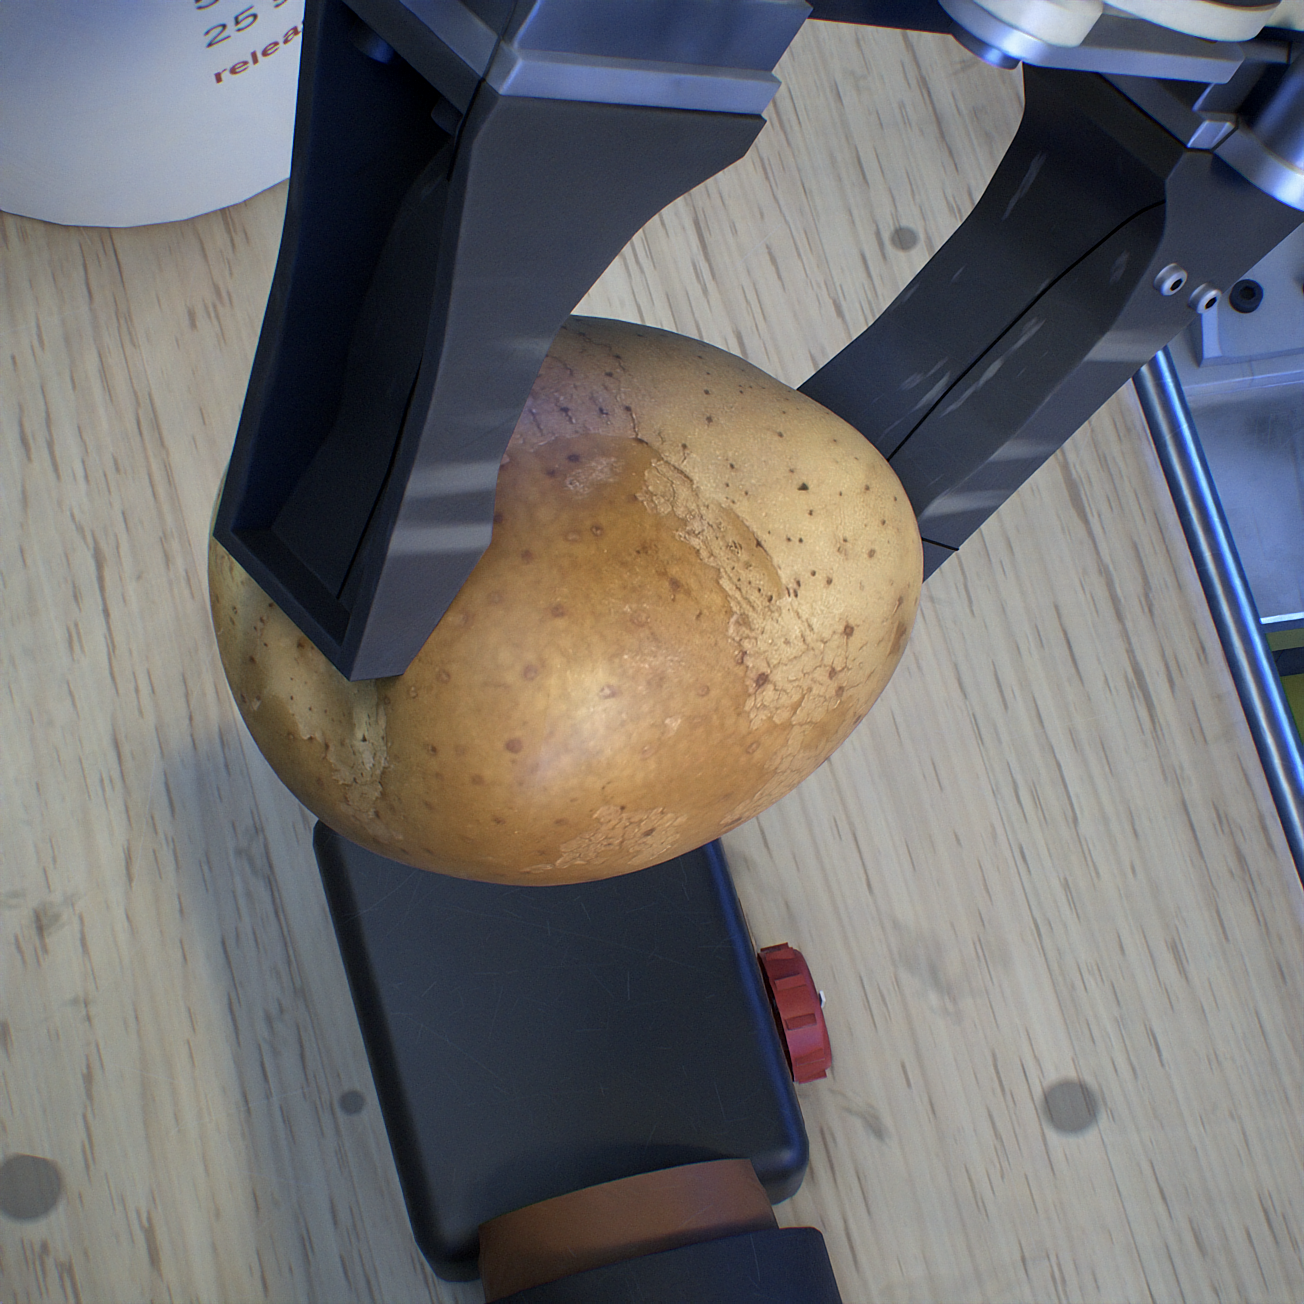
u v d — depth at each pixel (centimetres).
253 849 72.8
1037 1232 70.7
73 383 75.5
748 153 77.0
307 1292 70.3
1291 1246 70.6
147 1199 70.8
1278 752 94.2
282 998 72.0
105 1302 70.3
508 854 41.1
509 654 40.0
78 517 74.7
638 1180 64.2
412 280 38.4
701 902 67.4
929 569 47.5
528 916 67.3
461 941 67.2
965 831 72.9
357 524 40.3
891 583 43.7
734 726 41.5
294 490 40.8
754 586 41.8
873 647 43.4
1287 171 43.6
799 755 42.9
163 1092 71.4
